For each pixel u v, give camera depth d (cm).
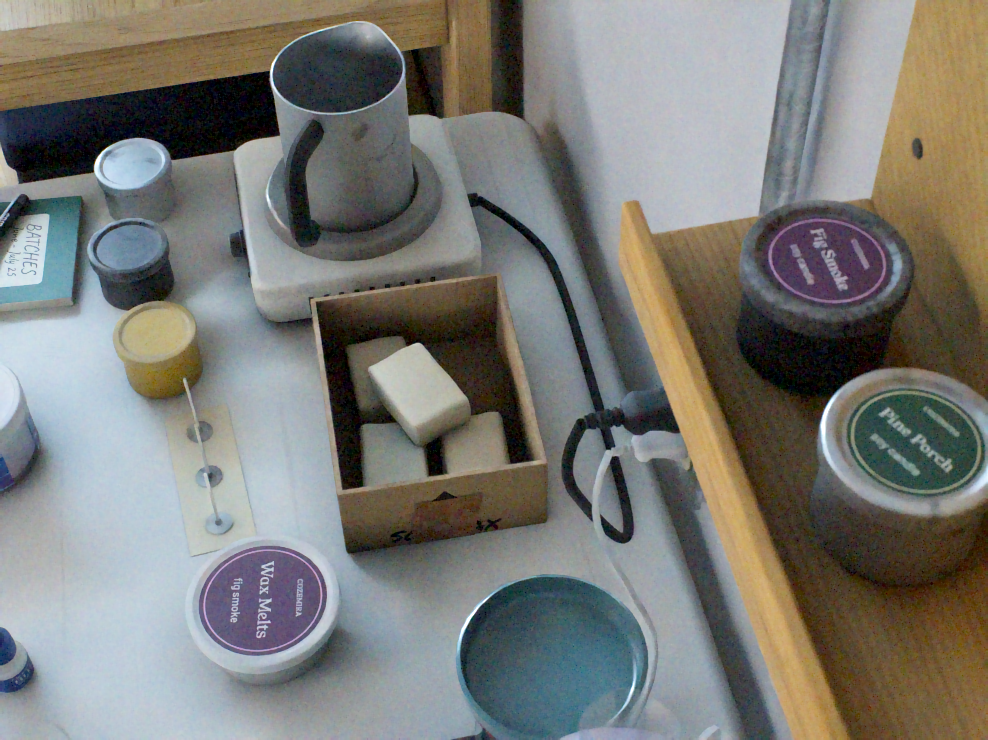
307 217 120.0
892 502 52.5
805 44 72.5
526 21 151.7
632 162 118.1
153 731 105.2
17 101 149.9
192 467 119.3
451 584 112.2
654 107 108.7
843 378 61.0
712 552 114.4
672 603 110.9
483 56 154.4
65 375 125.6
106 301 130.7
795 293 59.0
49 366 126.2
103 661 108.7
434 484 109.4
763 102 85.2
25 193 139.4
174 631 110.1
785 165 78.3
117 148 136.0
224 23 142.6
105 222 136.8
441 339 126.1
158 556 114.2
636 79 112.4
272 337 127.8
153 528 115.8
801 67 73.5
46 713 106.2
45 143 167.7
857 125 72.3
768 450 60.1
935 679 53.6
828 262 60.0
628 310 128.6
